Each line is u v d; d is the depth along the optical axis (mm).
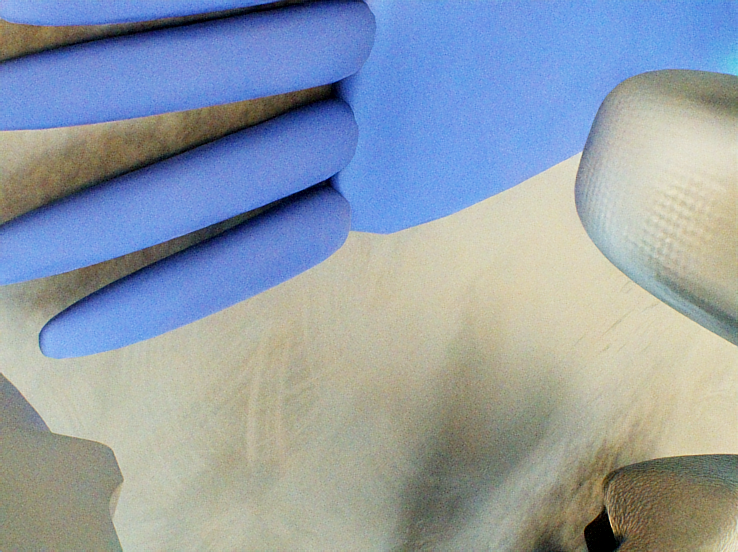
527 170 286
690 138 150
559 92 279
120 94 201
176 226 219
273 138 230
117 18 197
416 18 242
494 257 309
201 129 230
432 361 308
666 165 152
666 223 151
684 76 156
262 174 229
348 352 284
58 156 210
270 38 219
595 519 395
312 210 244
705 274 148
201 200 221
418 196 262
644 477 371
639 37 295
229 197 225
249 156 226
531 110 275
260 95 224
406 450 315
